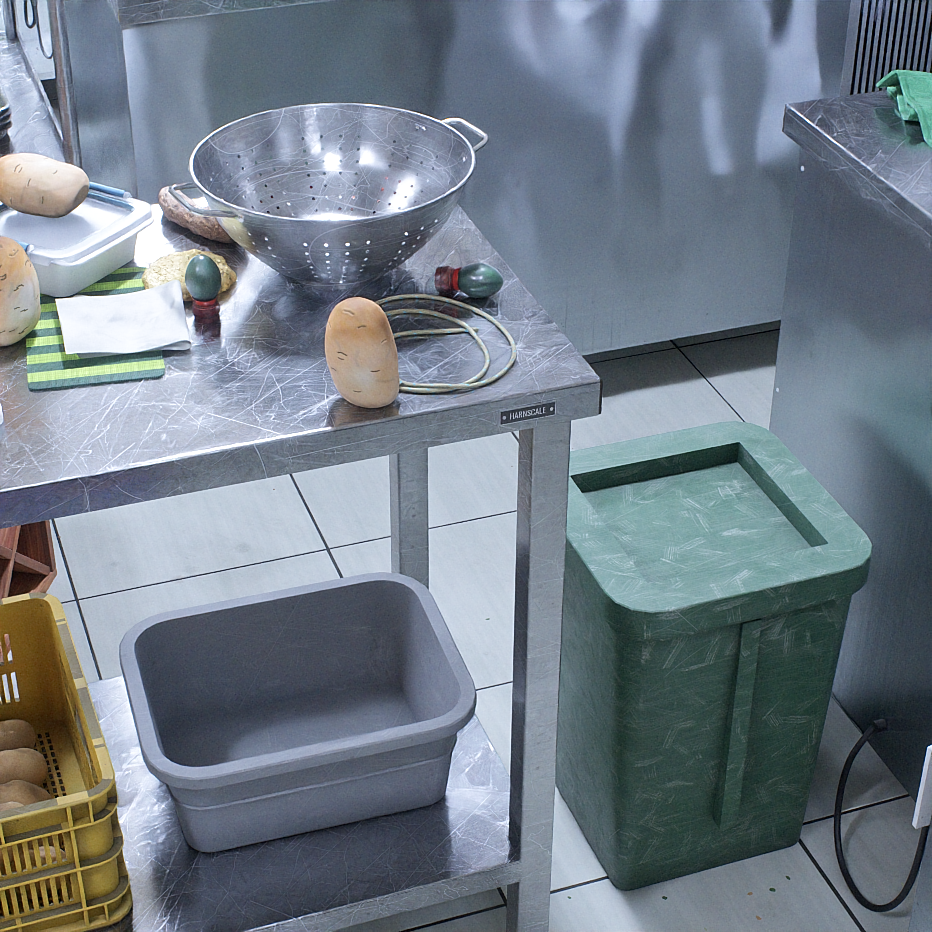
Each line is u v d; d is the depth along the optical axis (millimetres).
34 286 1747
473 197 2982
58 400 1691
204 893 2029
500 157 2960
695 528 2219
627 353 3461
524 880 2094
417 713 2256
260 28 2706
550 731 1980
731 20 2972
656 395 3336
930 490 2144
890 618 2291
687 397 3331
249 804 2043
